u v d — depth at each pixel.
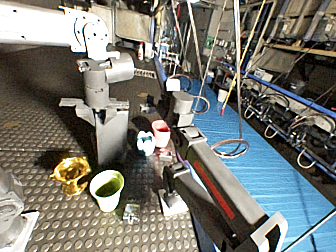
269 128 3.284
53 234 0.375
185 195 0.381
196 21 6.879
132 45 4.311
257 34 3.572
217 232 0.287
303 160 2.569
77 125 0.748
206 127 2.846
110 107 0.402
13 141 0.587
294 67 4.245
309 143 2.497
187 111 0.392
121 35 3.186
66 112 0.821
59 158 0.565
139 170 0.596
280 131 2.783
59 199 0.446
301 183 2.064
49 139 0.634
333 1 2.141
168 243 0.410
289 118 2.720
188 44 7.889
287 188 1.927
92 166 0.566
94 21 0.267
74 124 0.750
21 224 0.352
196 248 0.414
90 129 0.743
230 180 0.282
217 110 3.705
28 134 0.633
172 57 3.498
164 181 0.459
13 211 0.302
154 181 0.567
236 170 2.023
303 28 2.521
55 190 0.465
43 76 1.153
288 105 2.593
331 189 2.177
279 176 2.094
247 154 2.381
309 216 1.634
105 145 0.509
